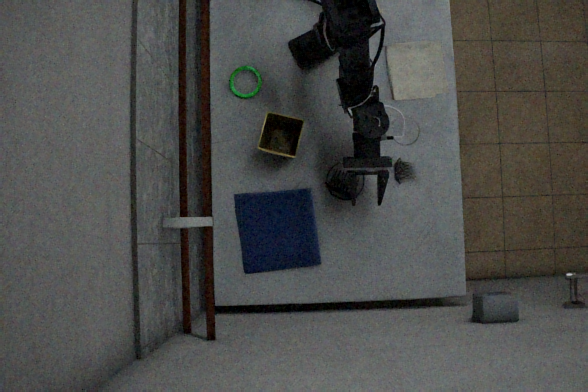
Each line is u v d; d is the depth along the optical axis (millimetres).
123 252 885
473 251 2420
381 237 1530
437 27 1563
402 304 1617
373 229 1531
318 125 1548
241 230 1527
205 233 1117
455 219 1531
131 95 948
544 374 719
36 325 565
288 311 1555
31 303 557
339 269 1525
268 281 1524
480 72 2466
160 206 1108
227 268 1527
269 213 1528
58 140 642
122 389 726
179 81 1227
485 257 2418
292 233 1522
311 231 1513
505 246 2420
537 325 1114
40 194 591
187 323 1195
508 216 2428
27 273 552
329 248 1529
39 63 591
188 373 821
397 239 1529
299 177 1540
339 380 758
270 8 1569
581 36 2475
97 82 781
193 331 1230
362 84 1332
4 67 513
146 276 982
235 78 1557
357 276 1524
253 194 1531
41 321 578
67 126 670
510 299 1185
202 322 1372
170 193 1202
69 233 668
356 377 771
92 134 758
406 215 1533
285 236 1525
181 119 1221
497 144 2447
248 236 1524
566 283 1973
